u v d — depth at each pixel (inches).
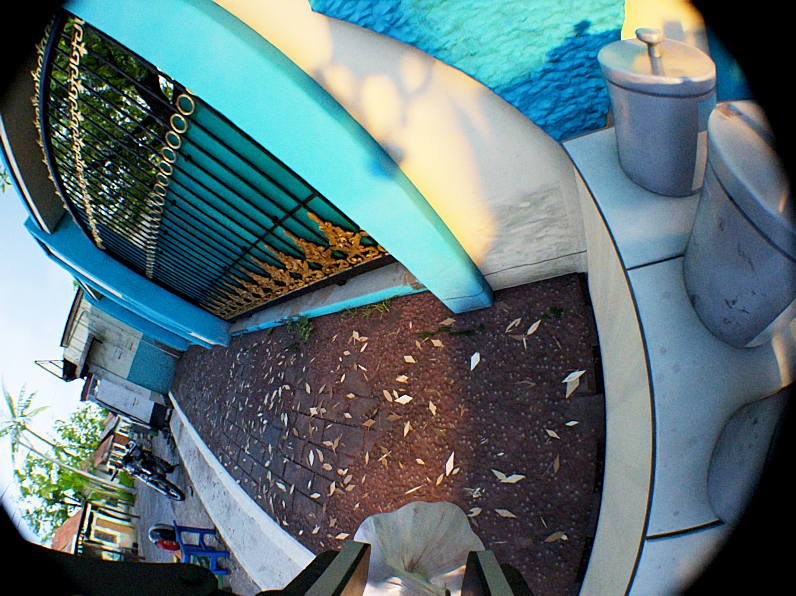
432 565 2.07
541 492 14.21
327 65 10.25
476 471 18.67
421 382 27.32
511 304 24.42
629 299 6.89
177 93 67.35
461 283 23.25
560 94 8.19
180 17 5.53
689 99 2.14
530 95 8.88
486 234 19.68
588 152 8.20
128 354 137.22
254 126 12.19
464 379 24.16
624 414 8.17
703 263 2.95
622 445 7.87
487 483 17.45
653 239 5.29
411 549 2.28
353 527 22.40
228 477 44.32
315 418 35.60
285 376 46.48
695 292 3.52
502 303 25.16
